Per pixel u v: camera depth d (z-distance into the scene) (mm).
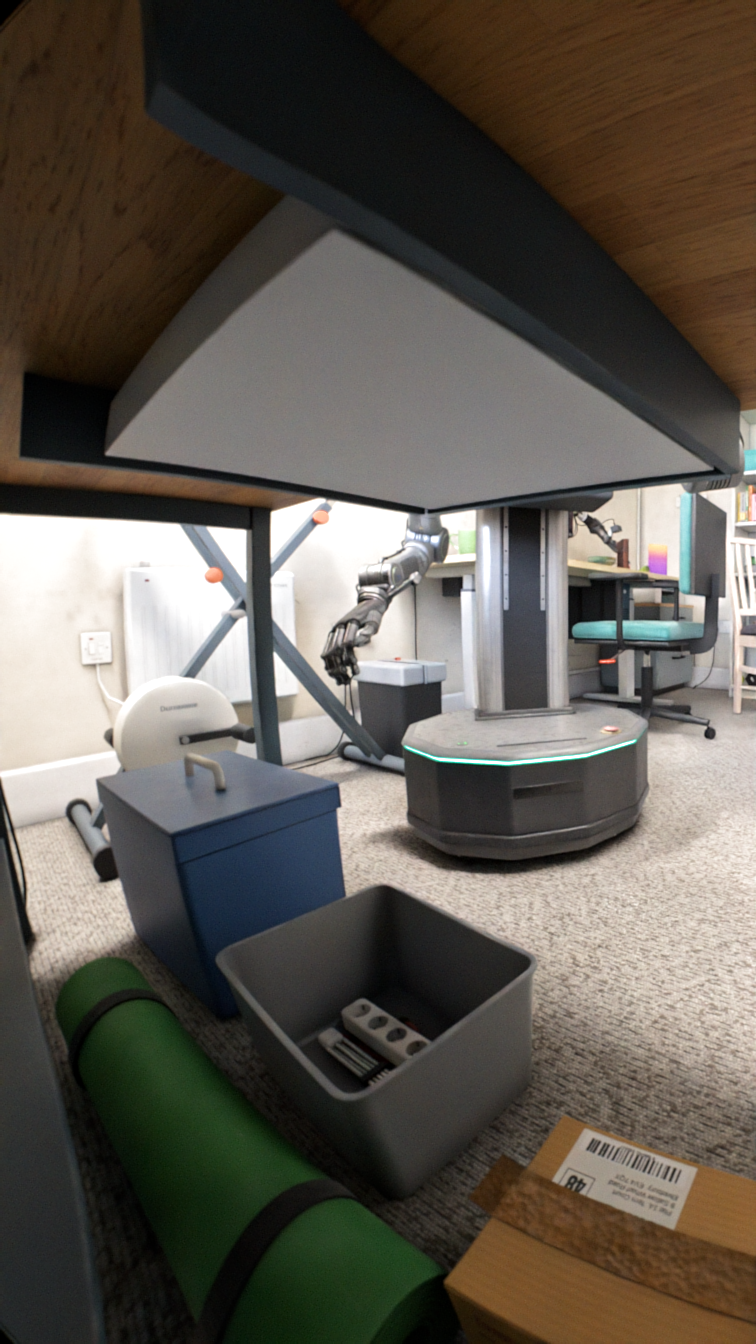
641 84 164
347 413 341
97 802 1032
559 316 245
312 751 1660
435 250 173
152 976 540
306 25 102
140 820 507
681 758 1827
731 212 245
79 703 1004
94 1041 330
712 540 2035
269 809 586
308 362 259
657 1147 433
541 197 221
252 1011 396
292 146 112
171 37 80
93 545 1015
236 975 450
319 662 1690
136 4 105
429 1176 369
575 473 533
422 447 431
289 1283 201
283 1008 491
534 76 154
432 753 951
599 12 127
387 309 218
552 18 128
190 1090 308
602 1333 210
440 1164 381
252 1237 217
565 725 1187
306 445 400
